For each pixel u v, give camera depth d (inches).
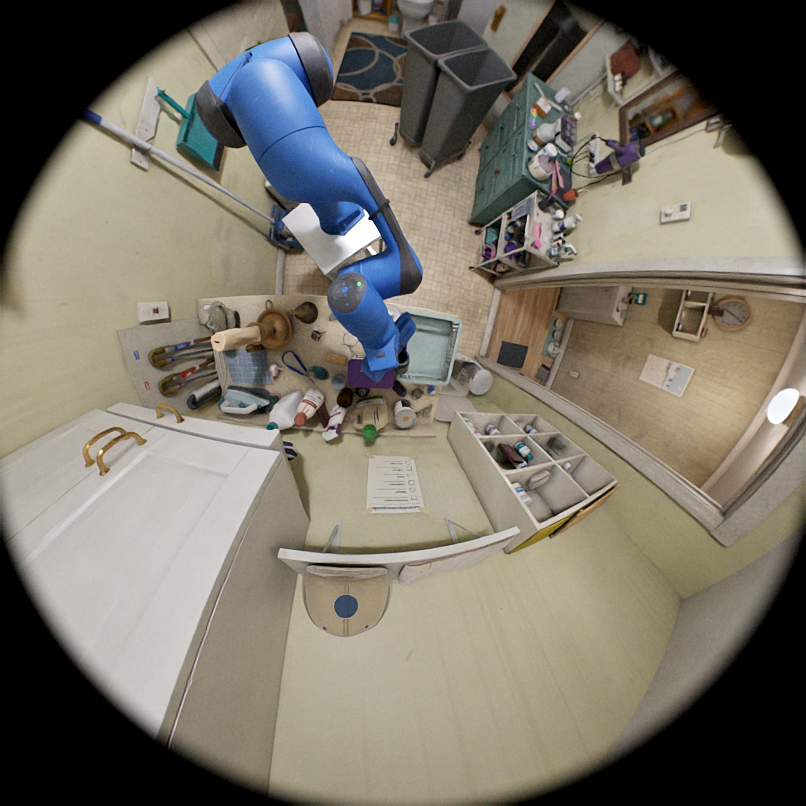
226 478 7.78
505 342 71.54
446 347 31.99
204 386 23.94
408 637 7.60
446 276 56.95
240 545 5.34
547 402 37.22
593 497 15.15
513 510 16.04
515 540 14.38
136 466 4.91
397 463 28.16
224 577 3.67
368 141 29.21
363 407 30.46
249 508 6.82
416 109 16.58
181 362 18.51
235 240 23.45
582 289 50.83
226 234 20.43
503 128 18.65
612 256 17.84
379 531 17.25
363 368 16.94
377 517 18.92
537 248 29.24
